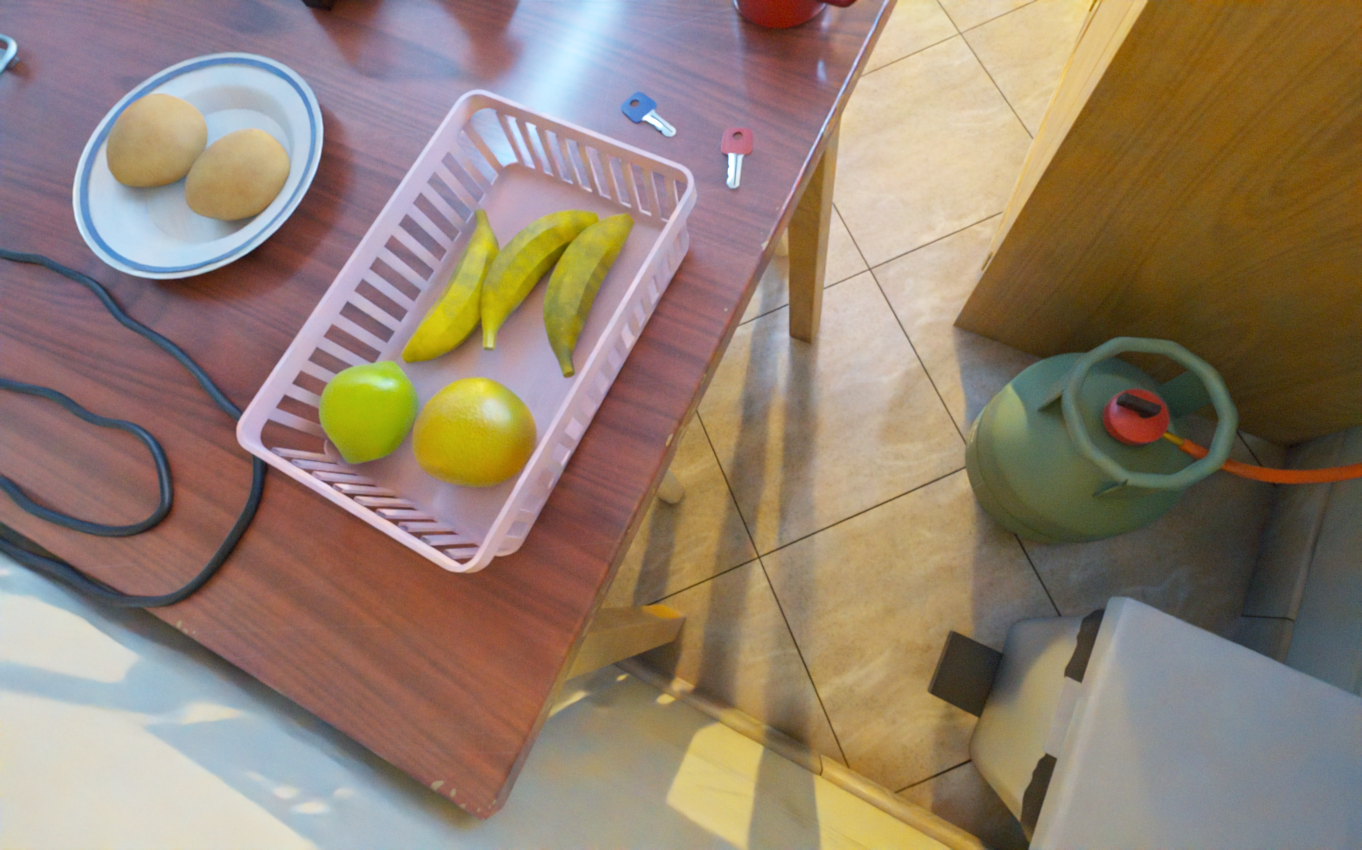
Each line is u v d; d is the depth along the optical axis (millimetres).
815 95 481
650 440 424
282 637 416
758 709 1064
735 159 472
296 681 408
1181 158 669
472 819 414
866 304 1231
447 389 382
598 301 452
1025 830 711
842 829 752
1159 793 637
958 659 994
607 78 507
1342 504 936
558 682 401
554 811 474
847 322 1226
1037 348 1141
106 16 586
